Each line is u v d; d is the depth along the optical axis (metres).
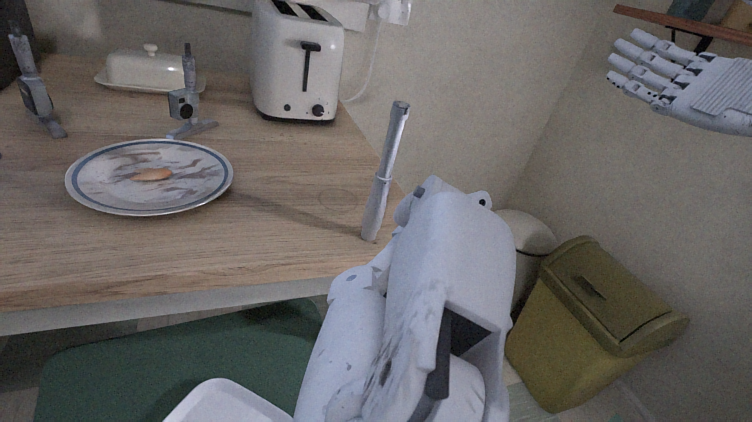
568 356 1.034
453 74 1.153
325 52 0.664
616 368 0.994
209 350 0.608
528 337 1.176
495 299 0.060
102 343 0.581
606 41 1.190
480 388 0.053
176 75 0.707
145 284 0.366
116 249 0.382
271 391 0.575
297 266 0.423
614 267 1.006
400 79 1.102
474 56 1.140
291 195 0.528
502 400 0.053
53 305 0.345
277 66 0.652
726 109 0.372
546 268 1.089
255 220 0.466
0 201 0.403
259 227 0.457
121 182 0.465
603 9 1.195
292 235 0.458
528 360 1.184
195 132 0.616
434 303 0.056
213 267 0.389
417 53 1.071
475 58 1.145
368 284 0.117
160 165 0.513
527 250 1.217
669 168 1.034
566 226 1.350
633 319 0.900
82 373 0.540
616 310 0.931
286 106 0.692
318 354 0.093
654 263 1.078
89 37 0.797
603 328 0.930
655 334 0.881
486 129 1.334
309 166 0.608
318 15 0.746
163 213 0.416
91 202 0.409
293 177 0.569
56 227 0.389
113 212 0.400
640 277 1.116
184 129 0.599
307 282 0.504
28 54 0.486
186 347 0.605
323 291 0.527
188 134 0.603
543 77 1.280
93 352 0.567
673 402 1.044
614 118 1.174
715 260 0.944
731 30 0.748
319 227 0.482
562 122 1.352
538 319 1.130
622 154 1.154
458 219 0.066
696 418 0.994
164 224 0.427
